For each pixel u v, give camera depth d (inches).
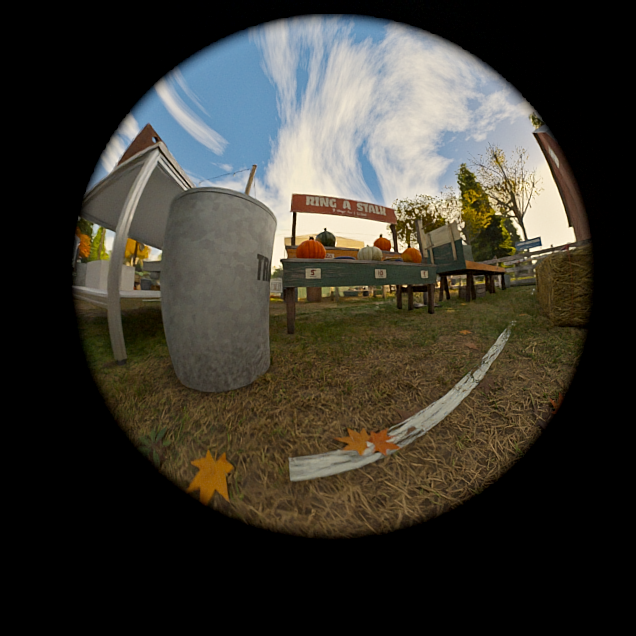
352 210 59.00
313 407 8.89
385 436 5.39
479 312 31.35
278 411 8.05
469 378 8.36
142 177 5.99
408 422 6.18
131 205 5.86
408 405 7.97
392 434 5.49
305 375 13.81
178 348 7.50
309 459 4.08
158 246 37.35
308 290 125.64
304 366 15.87
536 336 7.43
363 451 4.51
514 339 10.33
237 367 10.36
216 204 9.52
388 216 63.77
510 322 15.75
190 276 8.45
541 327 7.76
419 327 27.93
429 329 27.06
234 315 10.92
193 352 7.96
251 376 11.48
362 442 5.25
